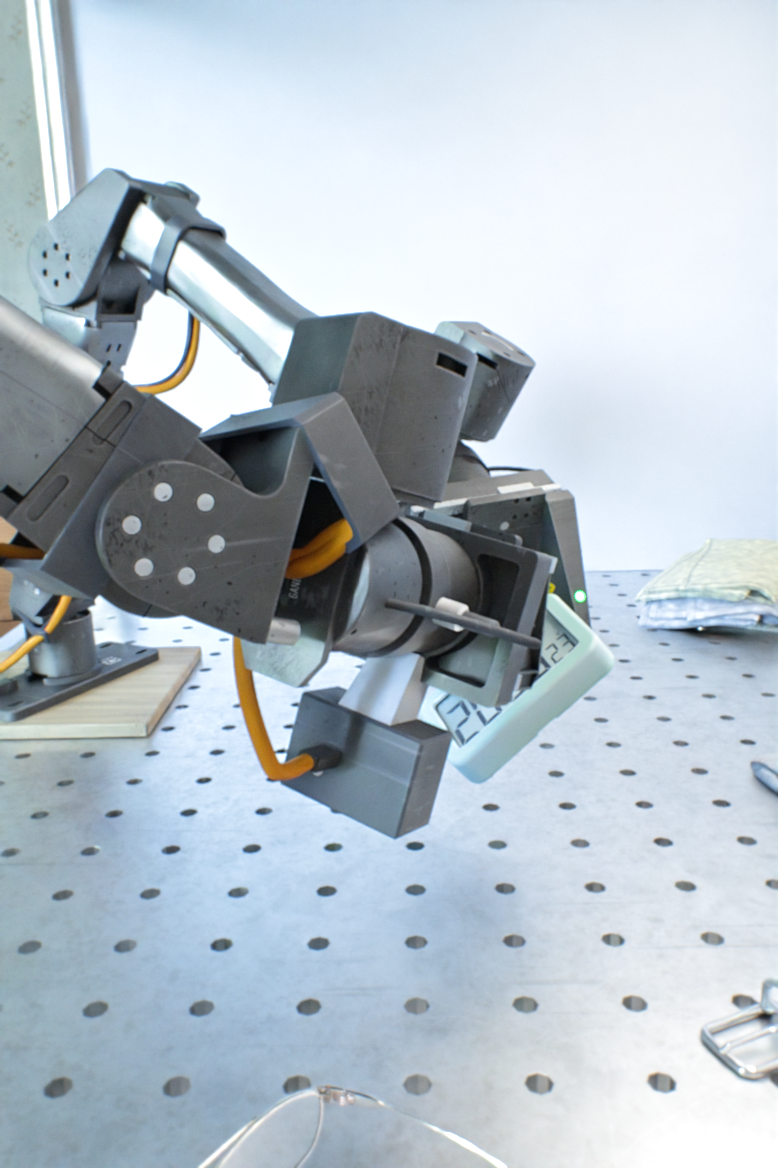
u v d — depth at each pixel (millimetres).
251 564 315
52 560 292
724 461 1280
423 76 1180
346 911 543
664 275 1227
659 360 1252
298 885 570
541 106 1185
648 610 1069
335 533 333
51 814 669
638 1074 416
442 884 567
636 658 956
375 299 1243
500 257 1227
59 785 721
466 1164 373
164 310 1252
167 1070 427
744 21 1158
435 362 343
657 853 593
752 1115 392
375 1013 459
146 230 713
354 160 1204
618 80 1176
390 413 340
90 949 515
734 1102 399
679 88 1176
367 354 333
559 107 1185
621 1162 371
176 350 1264
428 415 345
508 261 1228
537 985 475
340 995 472
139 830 642
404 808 412
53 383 283
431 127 1193
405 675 429
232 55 1180
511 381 628
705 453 1278
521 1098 404
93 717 811
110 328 773
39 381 282
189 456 308
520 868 581
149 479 294
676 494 1292
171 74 1186
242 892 572
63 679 865
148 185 724
